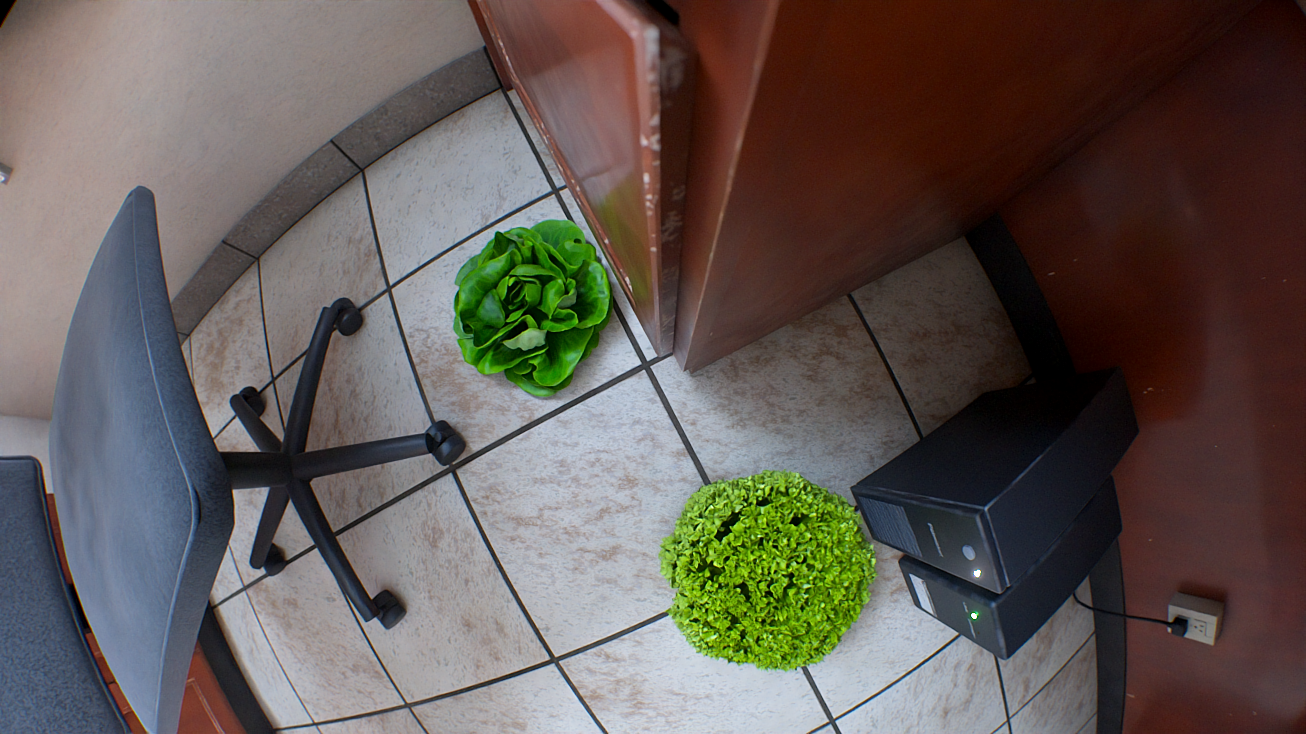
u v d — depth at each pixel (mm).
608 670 556
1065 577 341
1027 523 296
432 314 610
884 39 81
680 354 451
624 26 82
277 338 607
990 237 570
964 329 612
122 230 150
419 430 592
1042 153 272
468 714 542
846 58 87
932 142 166
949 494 366
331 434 590
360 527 574
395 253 622
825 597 431
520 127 650
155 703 115
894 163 177
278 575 559
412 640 555
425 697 543
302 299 615
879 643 560
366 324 609
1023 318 578
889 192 219
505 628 561
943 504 356
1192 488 294
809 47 74
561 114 291
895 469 535
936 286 620
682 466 589
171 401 147
